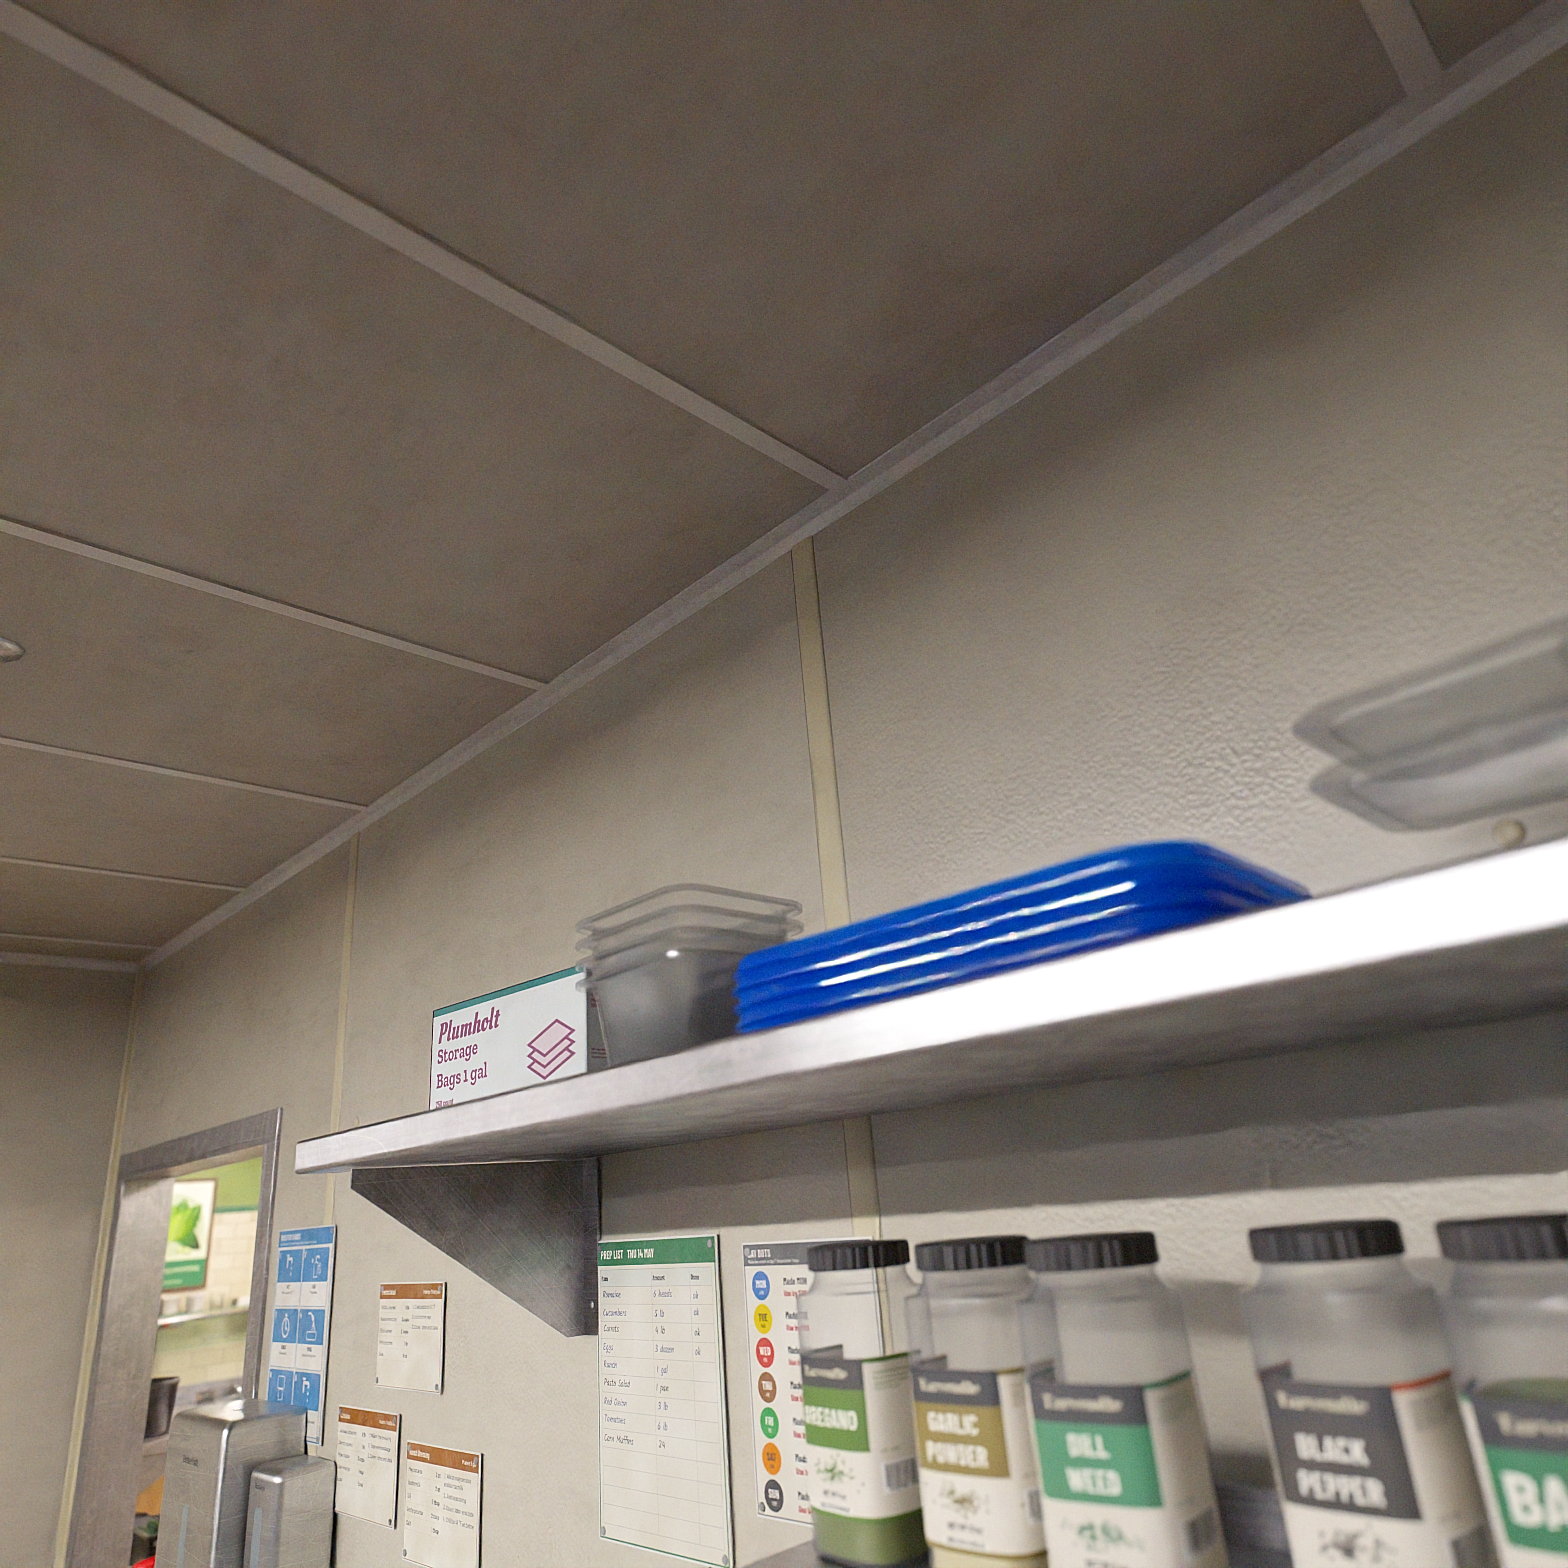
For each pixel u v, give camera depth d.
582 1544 1.196
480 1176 1.225
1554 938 0.406
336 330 0.945
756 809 1.229
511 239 0.872
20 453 1.058
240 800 1.919
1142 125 0.822
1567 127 0.750
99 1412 2.494
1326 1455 0.542
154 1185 2.707
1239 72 0.788
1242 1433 0.735
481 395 1.033
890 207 0.872
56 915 2.466
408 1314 1.552
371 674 1.528
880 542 1.169
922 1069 0.665
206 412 1.025
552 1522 1.240
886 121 0.802
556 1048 1.102
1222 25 0.755
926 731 1.067
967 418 1.110
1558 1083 0.648
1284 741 0.808
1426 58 0.785
